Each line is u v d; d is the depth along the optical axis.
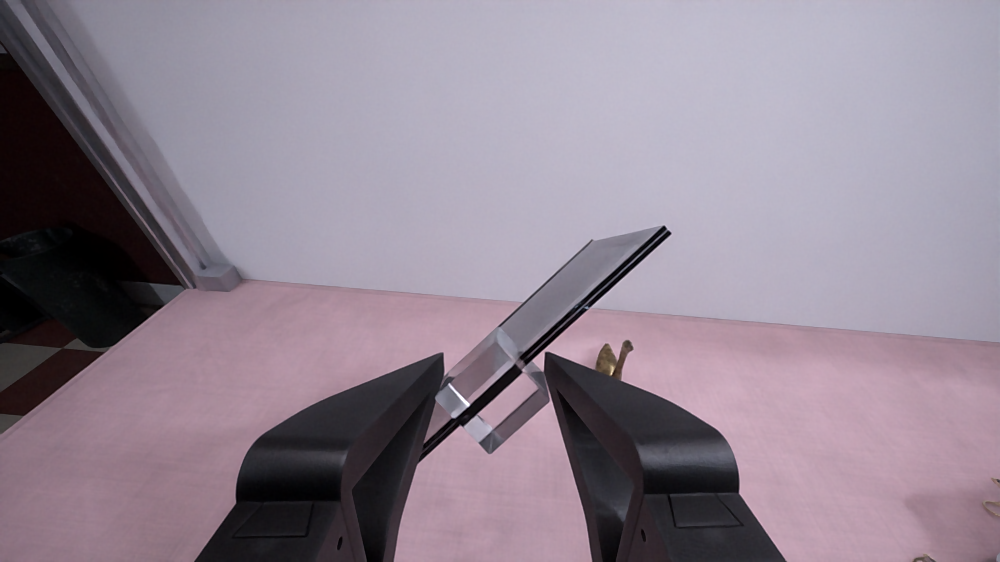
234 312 0.566
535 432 0.424
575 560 0.327
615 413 0.081
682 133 0.411
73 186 1.310
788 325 0.587
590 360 0.514
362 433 0.071
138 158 0.482
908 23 0.332
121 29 0.393
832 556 0.337
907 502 0.377
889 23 0.333
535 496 0.369
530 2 0.346
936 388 0.496
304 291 0.612
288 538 0.058
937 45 0.340
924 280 0.509
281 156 0.474
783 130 0.399
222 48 0.396
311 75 0.406
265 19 0.375
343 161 0.470
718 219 0.476
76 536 0.329
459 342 0.532
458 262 0.564
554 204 0.484
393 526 0.092
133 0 0.374
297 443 0.067
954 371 0.522
